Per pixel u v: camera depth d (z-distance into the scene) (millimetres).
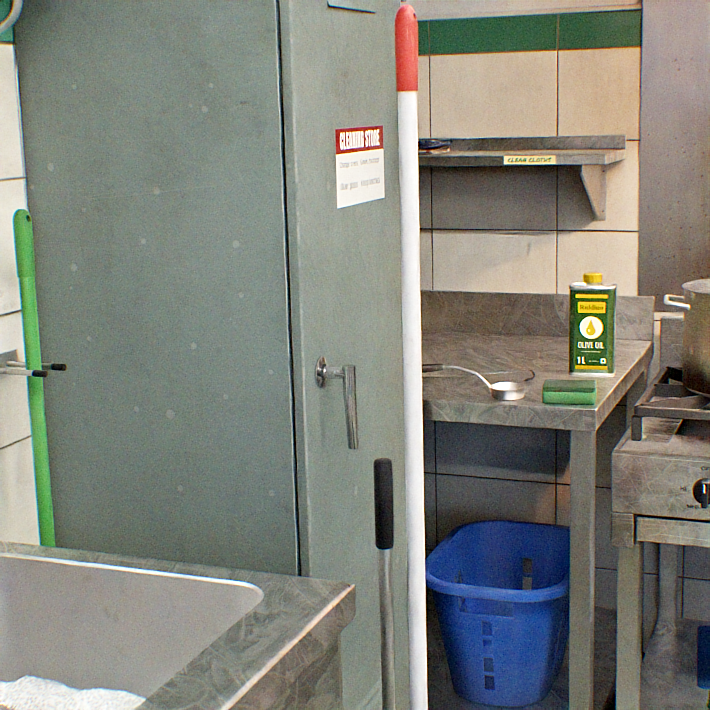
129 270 1943
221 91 1830
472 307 3025
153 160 1891
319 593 1459
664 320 2833
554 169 2917
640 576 2396
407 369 1590
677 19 2753
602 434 2996
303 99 1824
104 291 1966
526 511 3103
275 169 1822
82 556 1601
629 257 2894
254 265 1864
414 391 1594
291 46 1781
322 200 1906
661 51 2778
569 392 2311
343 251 1993
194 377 1938
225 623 1515
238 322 1892
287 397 1886
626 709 2434
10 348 1968
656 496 2312
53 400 2041
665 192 2833
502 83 2923
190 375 1939
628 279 2904
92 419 2020
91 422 2022
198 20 1821
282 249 1843
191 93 1847
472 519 3159
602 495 3025
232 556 1975
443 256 3054
